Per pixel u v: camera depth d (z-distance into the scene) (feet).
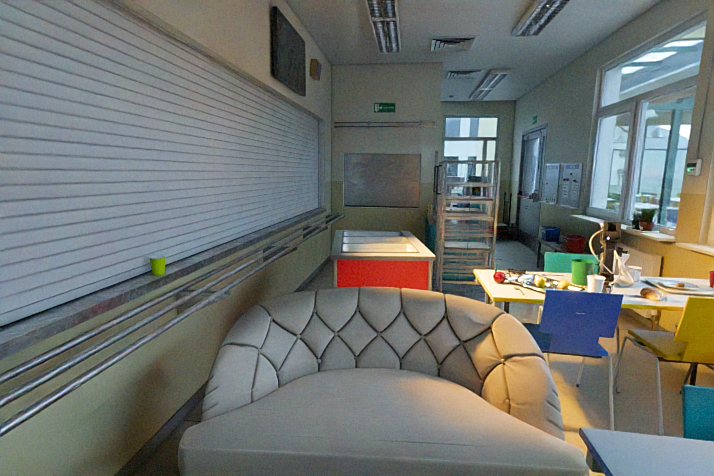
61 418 5.251
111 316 6.027
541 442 4.982
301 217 16.398
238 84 10.835
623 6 13.823
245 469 5.021
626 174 15.202
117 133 6.465
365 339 6.887
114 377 6.144
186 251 8.526
